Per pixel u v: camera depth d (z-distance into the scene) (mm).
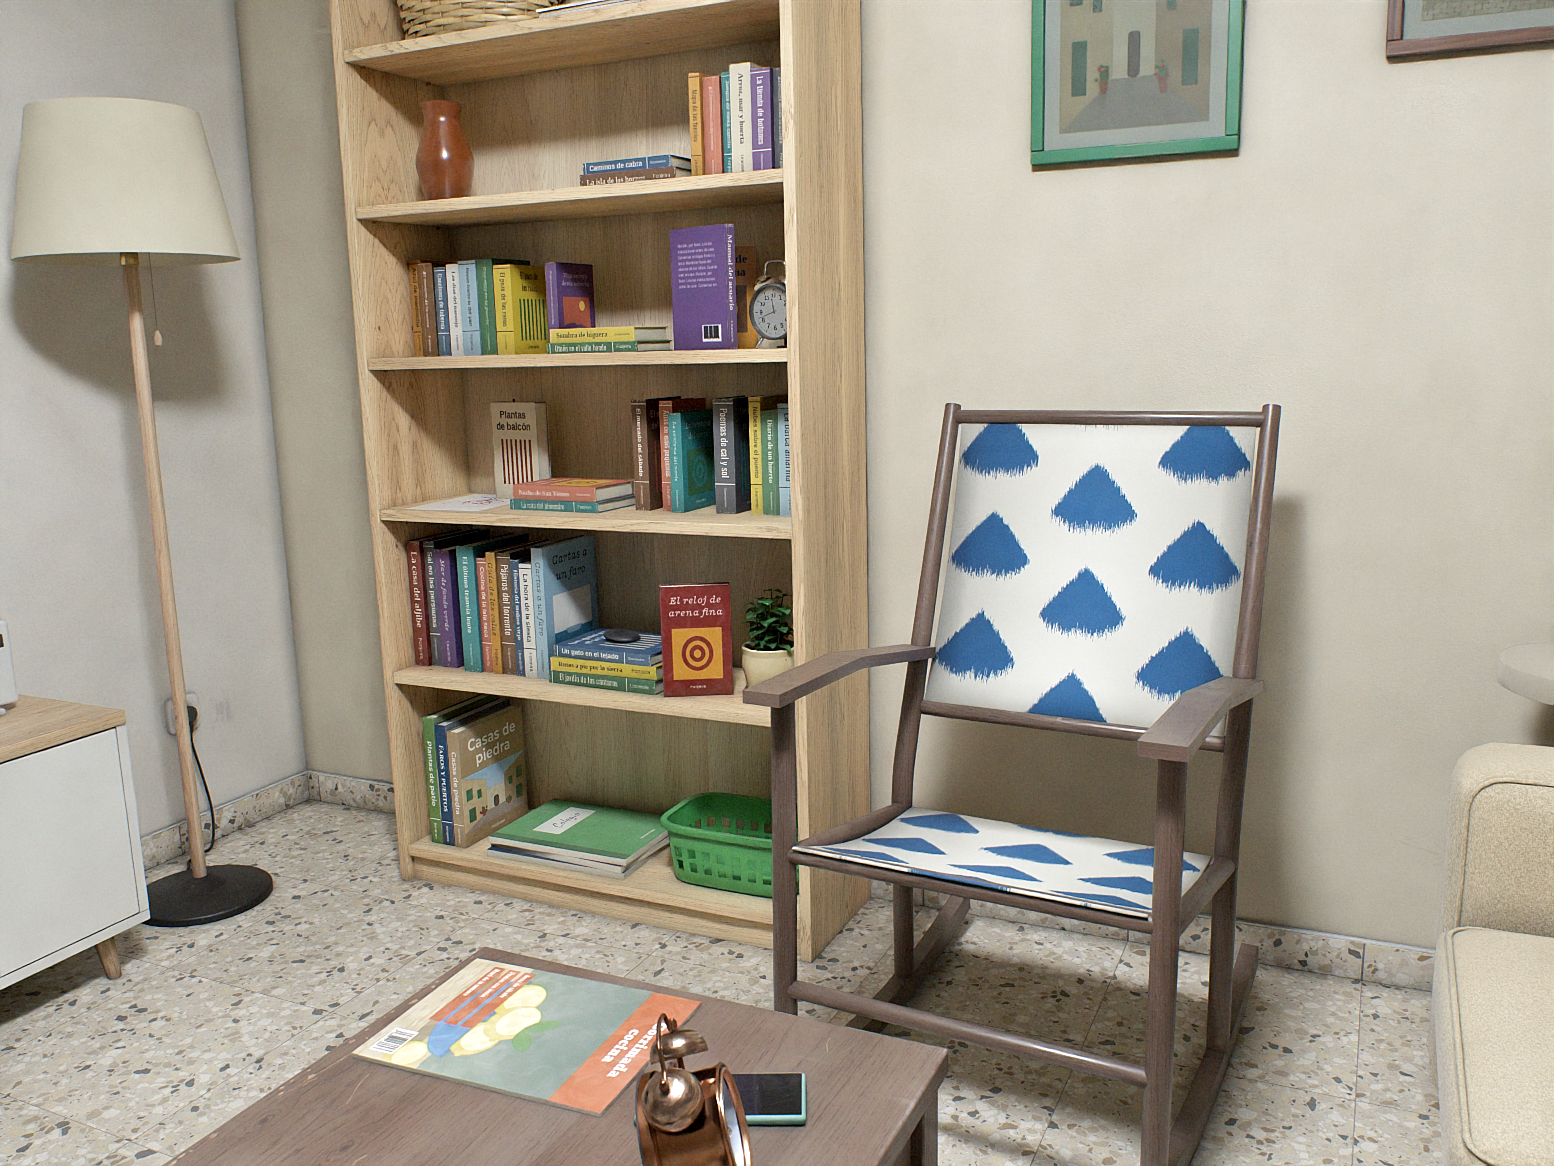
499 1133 1119
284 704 3169
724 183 2128
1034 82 2163
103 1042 2106
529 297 2558
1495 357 1961
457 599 2653
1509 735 2047
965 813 2483
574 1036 1266
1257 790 2235
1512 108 1892
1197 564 1981
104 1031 2141
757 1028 1282
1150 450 2033
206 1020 2171
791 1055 1232
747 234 2438
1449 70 1918
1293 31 1999
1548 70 1864
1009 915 2469
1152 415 2025
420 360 2467
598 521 2357
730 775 2674
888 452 2418
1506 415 1968
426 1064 1222
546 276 2465
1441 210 1956
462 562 2593
